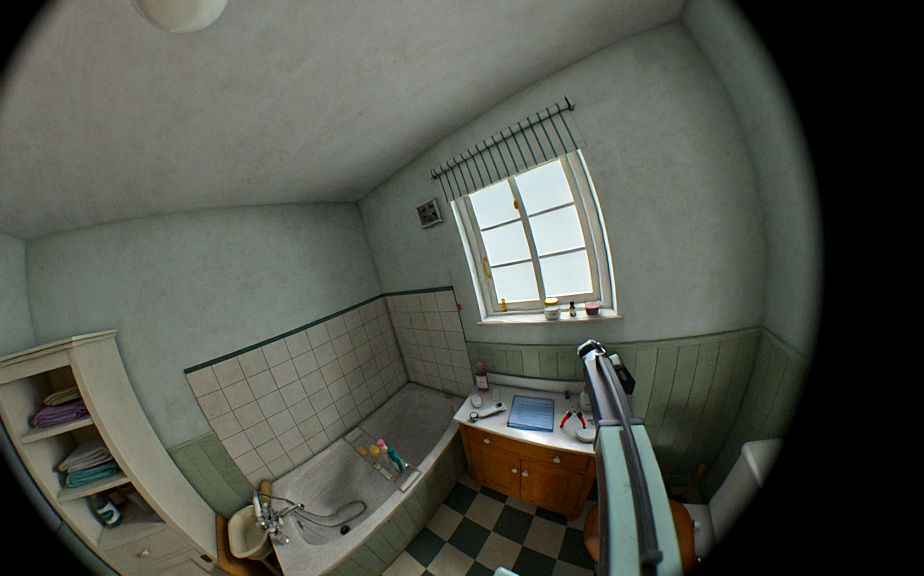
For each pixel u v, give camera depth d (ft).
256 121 1.755
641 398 1.526
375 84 1.804
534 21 1.038
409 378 5.599
